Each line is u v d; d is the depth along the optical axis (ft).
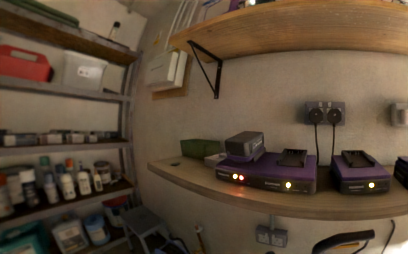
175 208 2.244
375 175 0.889
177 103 2.295
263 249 1.784
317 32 1.380
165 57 1.992
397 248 1.306
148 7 2.737
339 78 1.716
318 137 1.733
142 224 1.608
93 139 1.389
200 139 1.996
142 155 2.597
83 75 1.027
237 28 1.308
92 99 1.689
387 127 1.550
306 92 1.795
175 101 2.314
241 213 1.894
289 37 1.511
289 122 1.819
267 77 1.919
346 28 1.245
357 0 0.885
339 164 1.126
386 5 0.828
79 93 0.927
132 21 2.543
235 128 1.978
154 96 2.466
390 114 1.550
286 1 1.014
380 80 1.598
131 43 2.815
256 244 1.814
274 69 1.904
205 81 2.158
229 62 2.074
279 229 1.734
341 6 0.949
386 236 1.397
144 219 1.790
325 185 1.091
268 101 1.894
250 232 1.847
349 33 1.323
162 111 2.407
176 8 2.693
